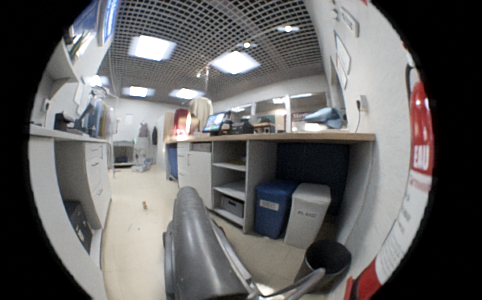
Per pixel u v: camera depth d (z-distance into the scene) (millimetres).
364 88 310
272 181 1069
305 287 71
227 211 1187
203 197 1330
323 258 361
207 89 3663
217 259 266
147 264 408
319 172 996
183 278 176
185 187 909
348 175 731
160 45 1374
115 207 934
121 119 3212
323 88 2075
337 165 859
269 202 865
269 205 865
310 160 1071
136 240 598
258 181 1048
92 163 542
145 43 1175
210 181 1219
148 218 980
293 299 55
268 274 453
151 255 509
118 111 3063
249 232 962
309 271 256
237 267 306
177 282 186
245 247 757
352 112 642
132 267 315
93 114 1003
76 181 313
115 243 434
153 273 353
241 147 1550
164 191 1836
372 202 235
